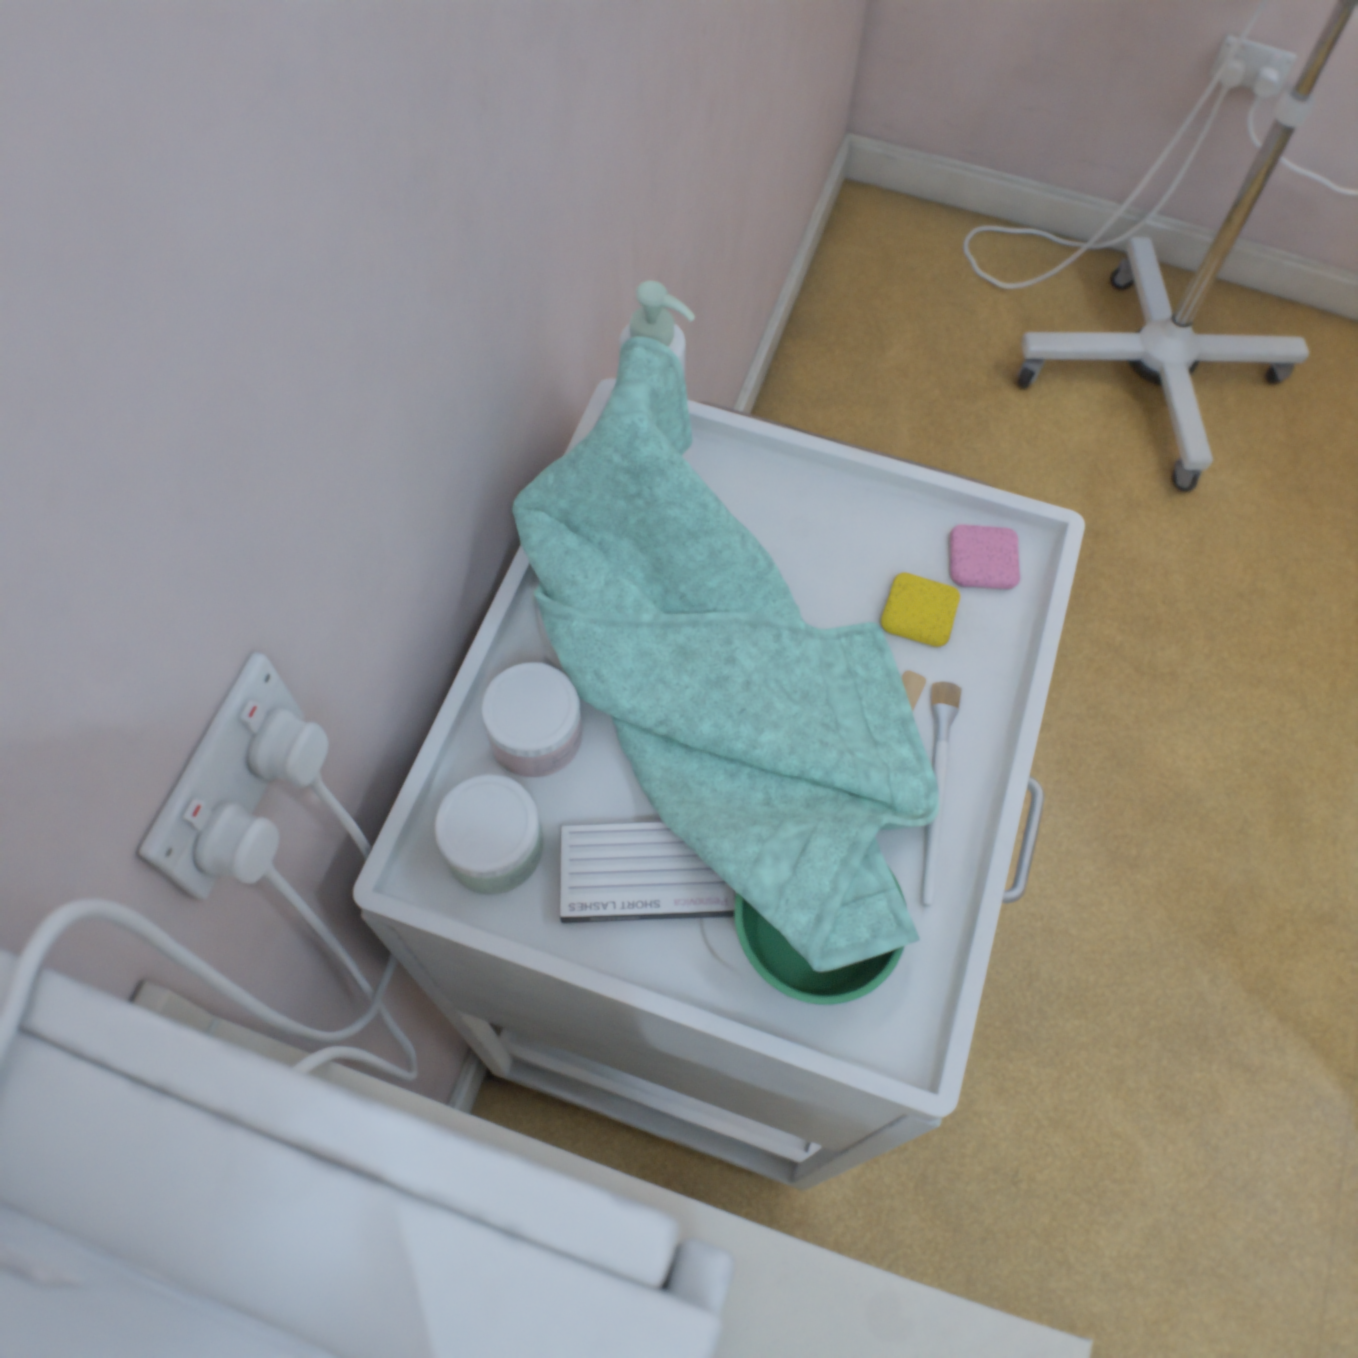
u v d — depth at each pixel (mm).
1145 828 1668
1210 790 1696
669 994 747
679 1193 1438
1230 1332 1375
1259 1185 1454
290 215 515
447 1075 1351
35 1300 229
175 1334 254
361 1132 348
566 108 793
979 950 744
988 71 1983
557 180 819
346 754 766
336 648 700
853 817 739
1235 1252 1417
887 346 2062
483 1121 630
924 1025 743
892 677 848
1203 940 1596
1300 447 1985
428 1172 344
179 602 525
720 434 944
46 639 444
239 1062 356
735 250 1508
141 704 520
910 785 800
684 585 815
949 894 781
